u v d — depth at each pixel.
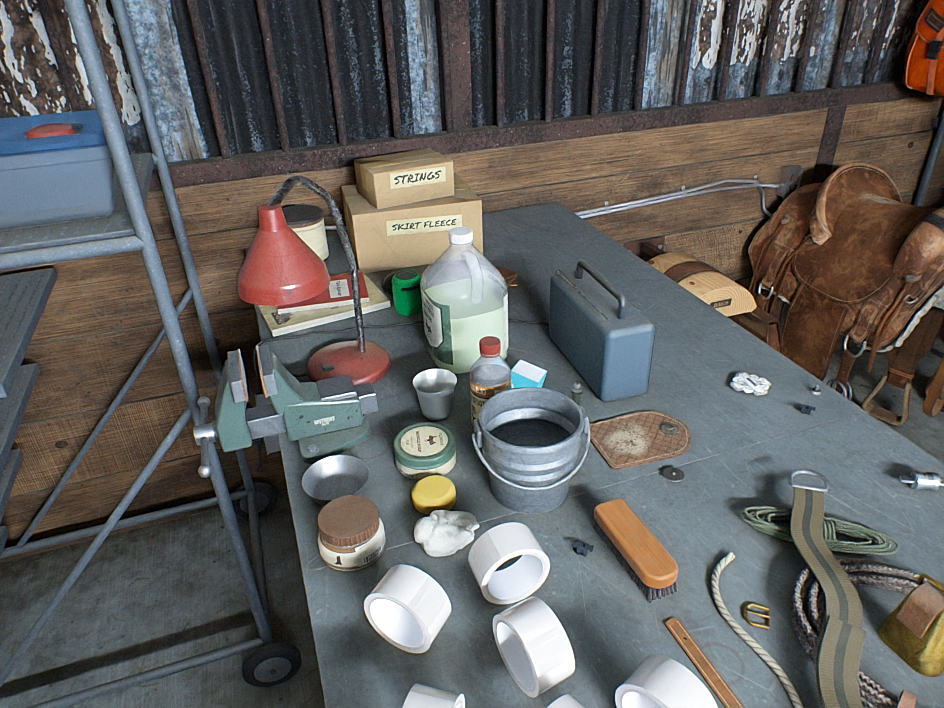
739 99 2.330
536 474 0.952
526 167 2.154
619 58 2.173
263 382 1.052
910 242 1.990
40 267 1.809
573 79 2.144
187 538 2.266
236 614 2.000
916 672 0.774
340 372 1.309
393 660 0.806
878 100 2.503
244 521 2.326
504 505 1.019
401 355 1.408
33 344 1.907
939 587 0.745
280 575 2.120
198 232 1.905
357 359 1.335
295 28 1.806
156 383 2.079
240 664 1.859
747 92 2.402
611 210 2.324
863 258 2.149
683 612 0.852
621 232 2.398
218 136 1.819
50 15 1.574
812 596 0.830
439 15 1.892
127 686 1.660
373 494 1.052
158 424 2.147
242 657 1.877
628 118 2.188
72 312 1.893
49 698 1.789
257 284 0.973
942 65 2.254
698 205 2.457
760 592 0.874
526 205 2.217
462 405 1.249
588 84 2.165
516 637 0.799
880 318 2.065
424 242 1.773
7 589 2.103
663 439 1.140
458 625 0.845
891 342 2.042
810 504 0.953
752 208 2.550
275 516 2.342
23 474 2.074
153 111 1.619
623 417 1.196
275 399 1.092
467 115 2.055
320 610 0.870
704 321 1.496
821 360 2.293
